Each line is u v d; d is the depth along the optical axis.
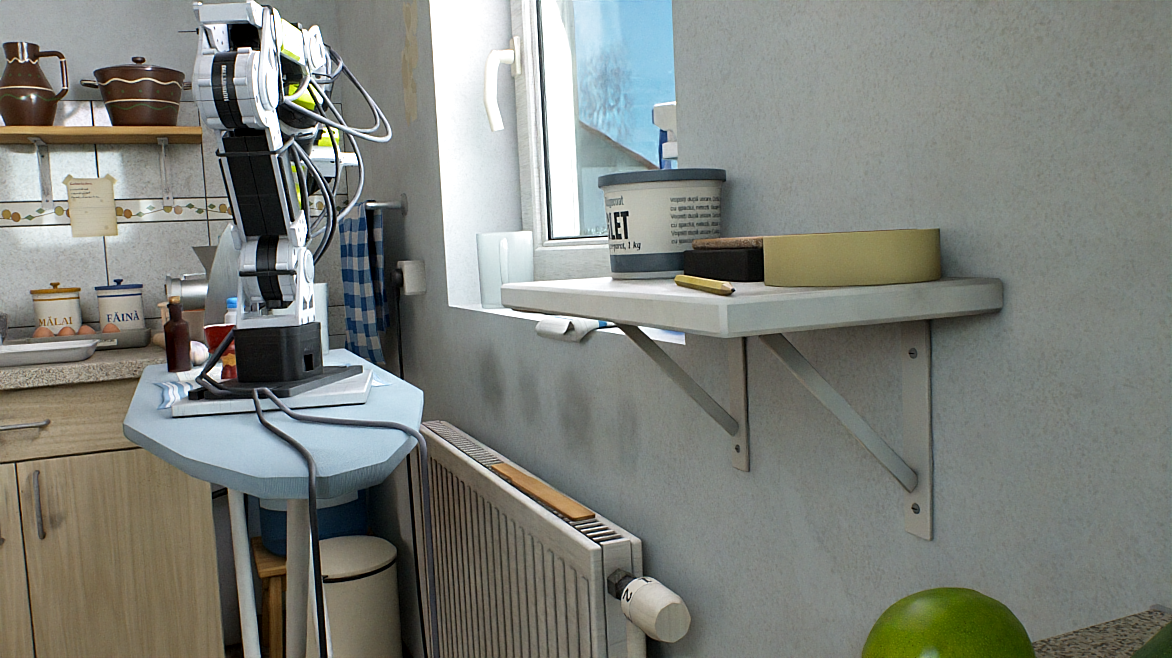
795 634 0.786
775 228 0.766
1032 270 0.537
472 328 1.613
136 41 2.457
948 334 0.600
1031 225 0.535
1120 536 0.499
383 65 2.109
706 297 0.500
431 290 1.862
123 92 2.289
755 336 0.806
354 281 2.104
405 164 1.985
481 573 1.341
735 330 0.484
